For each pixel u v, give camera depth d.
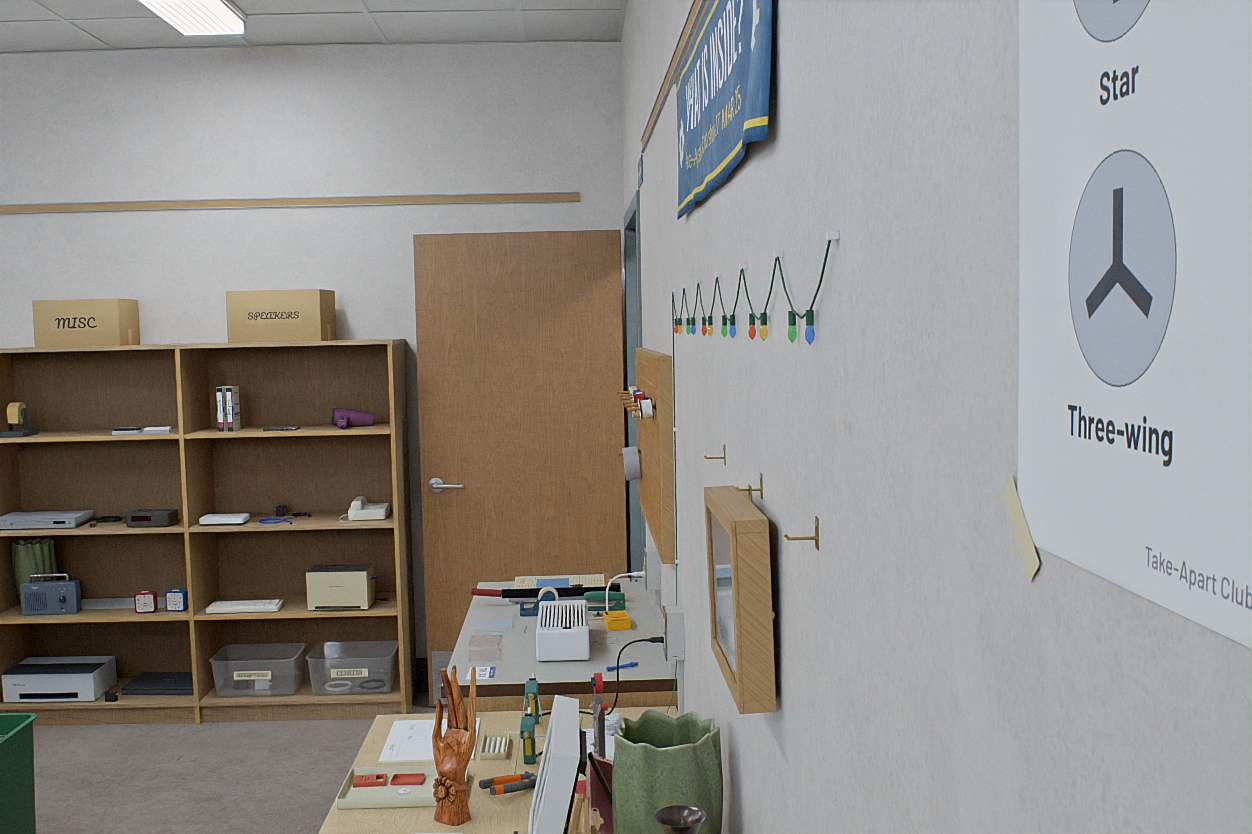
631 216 4.492
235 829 3.966
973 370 0.727
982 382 0.711
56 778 4.430
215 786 4.349
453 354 5.096
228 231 5.267
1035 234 0.619
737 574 1.426
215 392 5.308
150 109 5.206
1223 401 0.440
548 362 5.082
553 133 5.297
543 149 5.301
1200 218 0.453
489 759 2.572
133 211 5.240
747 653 1.434
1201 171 0.451
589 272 5.042
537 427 5.108
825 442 1.165
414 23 4.886
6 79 5.165
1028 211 0.627
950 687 0.785
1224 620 0.442
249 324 4.967
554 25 4.975
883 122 0.920
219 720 5.076
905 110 0.859
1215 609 0.448
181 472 4.949
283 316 4.965
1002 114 0.665
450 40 5.200
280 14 4.676
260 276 5.290
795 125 1.277
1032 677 0.640
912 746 0.877
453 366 5.100
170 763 4.586
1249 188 0.418
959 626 0.764
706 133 1.961
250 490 5.353
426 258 5.065
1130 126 0.508
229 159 5.241
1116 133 0.522
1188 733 0.473
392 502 5.387
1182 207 0.466
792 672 1.371
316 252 5.293
